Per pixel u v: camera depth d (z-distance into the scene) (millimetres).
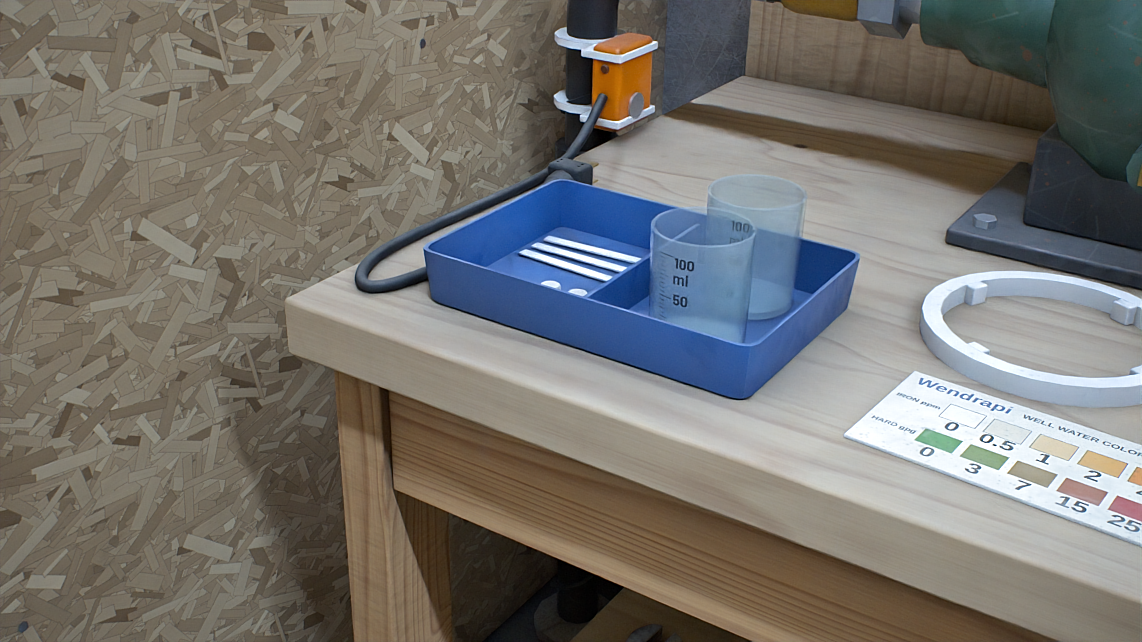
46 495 788
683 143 1046
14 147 706
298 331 775
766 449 630
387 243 830
